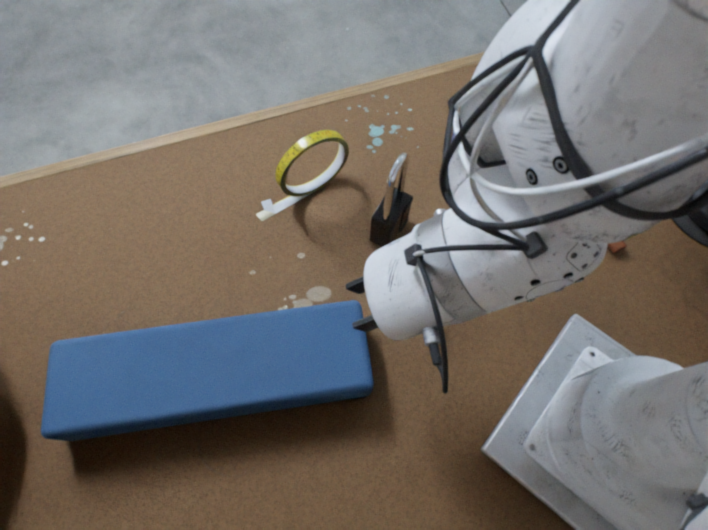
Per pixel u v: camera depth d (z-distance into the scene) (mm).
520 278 290
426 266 314
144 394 436
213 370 445
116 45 1886
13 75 1824
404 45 1890
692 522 183
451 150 223
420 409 479
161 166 593
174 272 537
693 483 324
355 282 381
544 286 295
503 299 307
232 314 518
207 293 527
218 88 1802
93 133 1719
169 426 473
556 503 434
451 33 1915
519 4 1980
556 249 275
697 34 132
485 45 1890
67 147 1694
